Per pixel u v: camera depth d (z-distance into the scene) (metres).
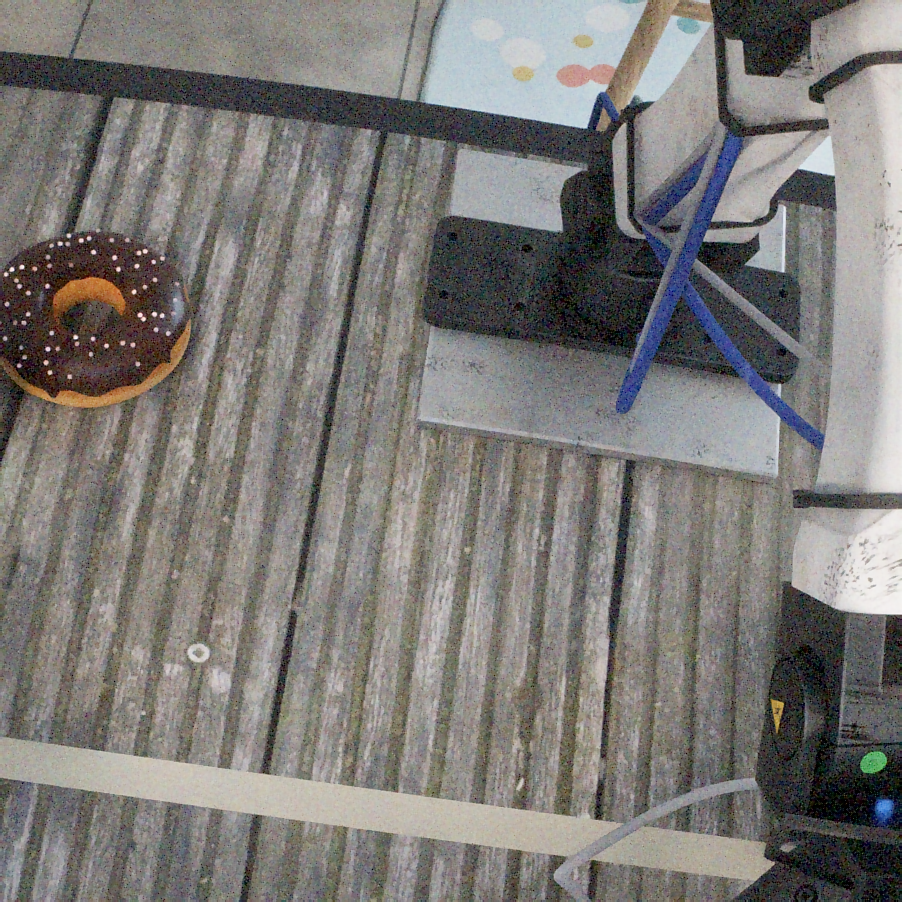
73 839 0.746
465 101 1.900
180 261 0.854
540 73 1.931
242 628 0.790
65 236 0.809
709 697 0.806
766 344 0.855
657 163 0.667
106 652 0.777
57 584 0.786
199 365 0.834
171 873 0.747
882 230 0.437
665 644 0.813
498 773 0.781
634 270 0.754
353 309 0.856
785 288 0.869
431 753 0.780
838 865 0.510
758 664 0.815
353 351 0.847
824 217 0.915
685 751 0.796
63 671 0.772
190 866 0.749
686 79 0.621
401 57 1.917
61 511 0.799
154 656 0.780
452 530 0.820
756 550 0.837
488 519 0.824
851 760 0.468
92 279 0.811
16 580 0.784
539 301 0.847
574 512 0.831
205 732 0.770
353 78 1.897
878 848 0.479
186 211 0.865
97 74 0.895
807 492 0.502
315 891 0.752
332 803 0.766
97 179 0.866
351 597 0.801
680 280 0.604
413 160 0.894
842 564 0.459
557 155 0.910
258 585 0.798
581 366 0.848
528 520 0.826
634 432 0.838
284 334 0.846
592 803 0.781
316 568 0.804
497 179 0.883
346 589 0.803
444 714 0.787
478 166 0.884
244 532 0.806
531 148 0.910
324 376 0.840
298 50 1.903
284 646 0.789
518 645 0.803
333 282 0.860
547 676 0.800
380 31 1.928
